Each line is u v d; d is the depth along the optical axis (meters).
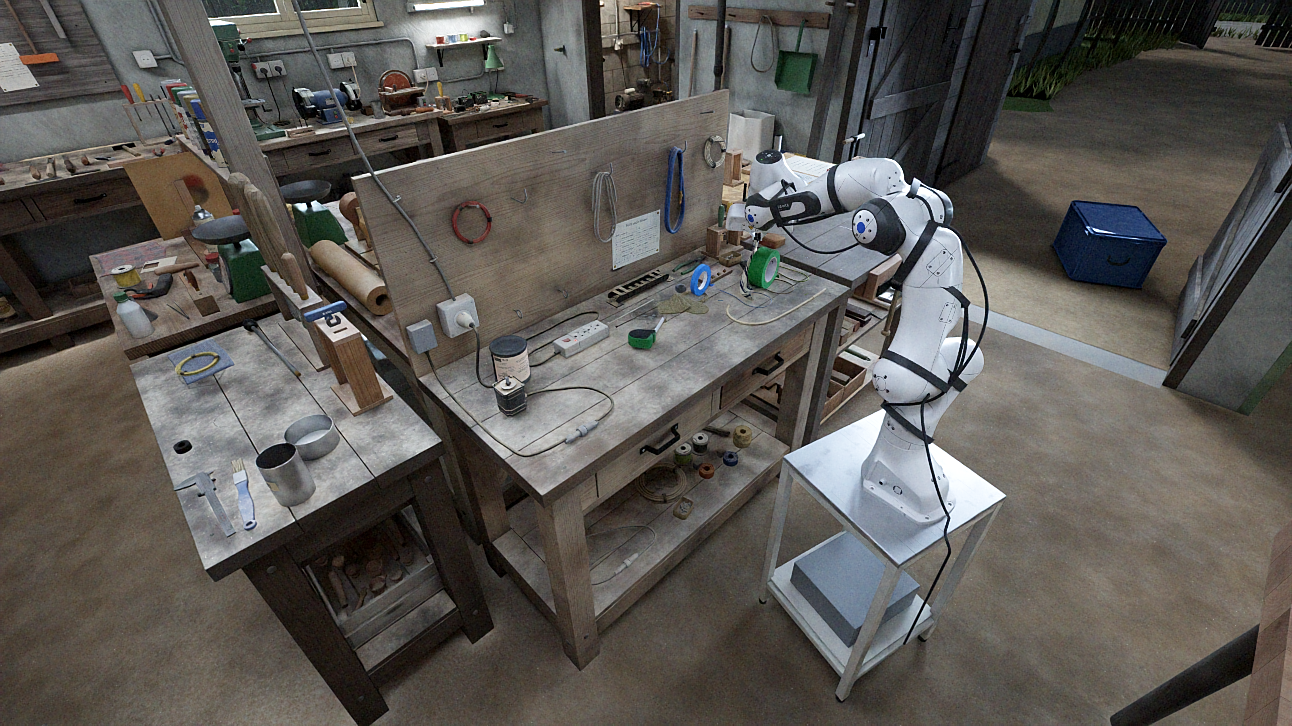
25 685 1.684
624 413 1.343
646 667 1.703
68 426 2.632
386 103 3.925
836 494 1.371
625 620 1.824
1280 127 2.755
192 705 1.634
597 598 1.672
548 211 1.536
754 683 1.660
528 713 1.605
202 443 1.298
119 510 2.222
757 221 1.474
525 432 1.296
